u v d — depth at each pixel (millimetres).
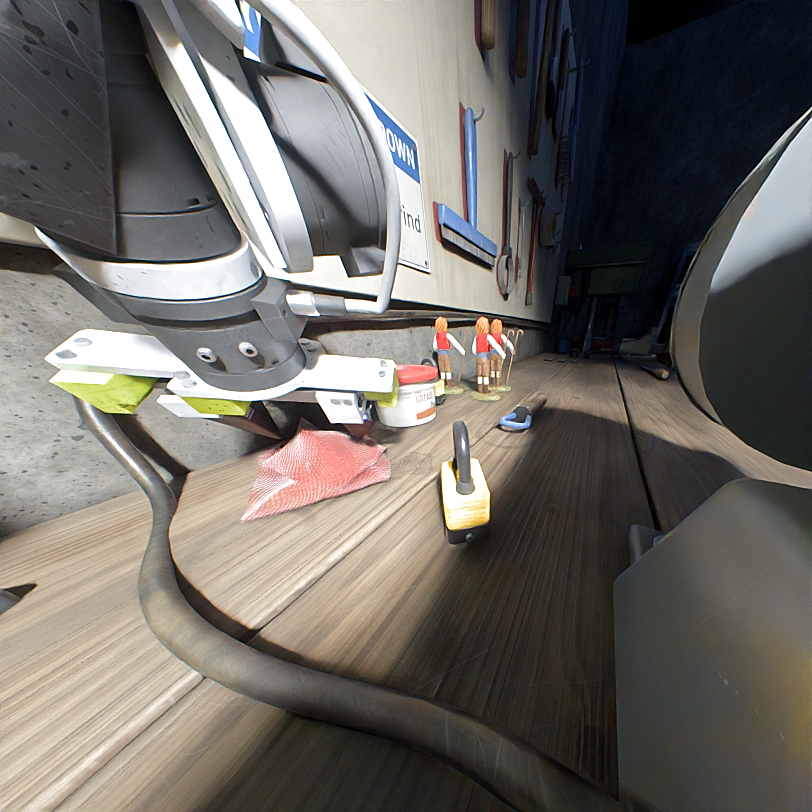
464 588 128
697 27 1626
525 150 658
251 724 83
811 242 86
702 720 59
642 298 2403
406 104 321
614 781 74
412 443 286
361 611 117
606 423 362
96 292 93
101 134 61
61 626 109
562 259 1424
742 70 1628
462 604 121
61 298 156
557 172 941
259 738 80
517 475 228
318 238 105
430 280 434
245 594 123
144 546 148
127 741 82
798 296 93
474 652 103
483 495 132
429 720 74
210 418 162
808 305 93
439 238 431
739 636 59
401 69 304
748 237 91
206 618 113
